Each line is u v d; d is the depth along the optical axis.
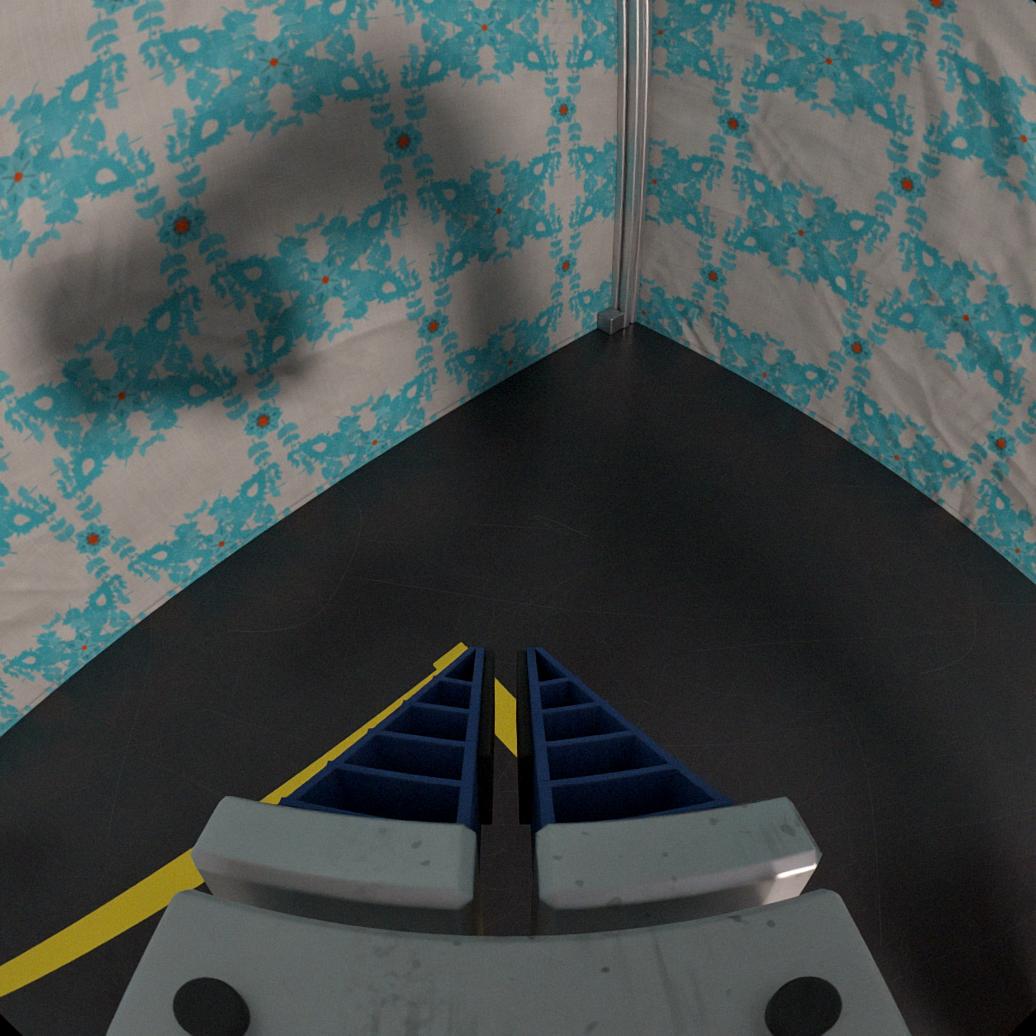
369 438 0.568
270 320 0.406
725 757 0.361
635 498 0.532
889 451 0.528
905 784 0.317
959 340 0.385
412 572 0.490
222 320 0.373
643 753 0.070
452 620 0.456
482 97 0.397
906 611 0.420
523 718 0.081
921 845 0.278
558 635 0.441
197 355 0.374
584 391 0.645
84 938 0.237
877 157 0.345
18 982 0.172
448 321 0.549
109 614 0.426
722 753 0.363
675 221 0.587
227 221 0.325
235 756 0.375
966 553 0.452
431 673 0.424
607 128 0.516
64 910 0.250
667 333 0.716
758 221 0.500
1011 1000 0.138
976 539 0.462
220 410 0.418
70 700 0.396
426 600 0.470
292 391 0.464
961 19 0.176
